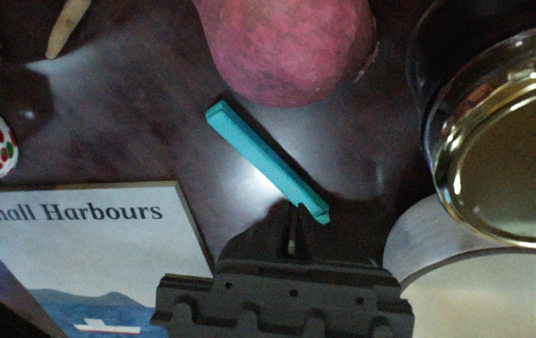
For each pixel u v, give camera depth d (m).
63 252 0.382
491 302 0.294
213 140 0.280
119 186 0.317
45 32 0.250
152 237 0.346
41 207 0.346
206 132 0.277
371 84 0.236
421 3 0.205
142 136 0.288
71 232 0.361
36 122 0.297
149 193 0.313
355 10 0.160
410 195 0.281
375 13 0.211
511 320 0.282
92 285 0.410
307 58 0.157
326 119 0.255
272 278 0.131
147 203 0.320
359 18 0.162
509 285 0.292
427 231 0.228
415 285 0.296
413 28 0.213
